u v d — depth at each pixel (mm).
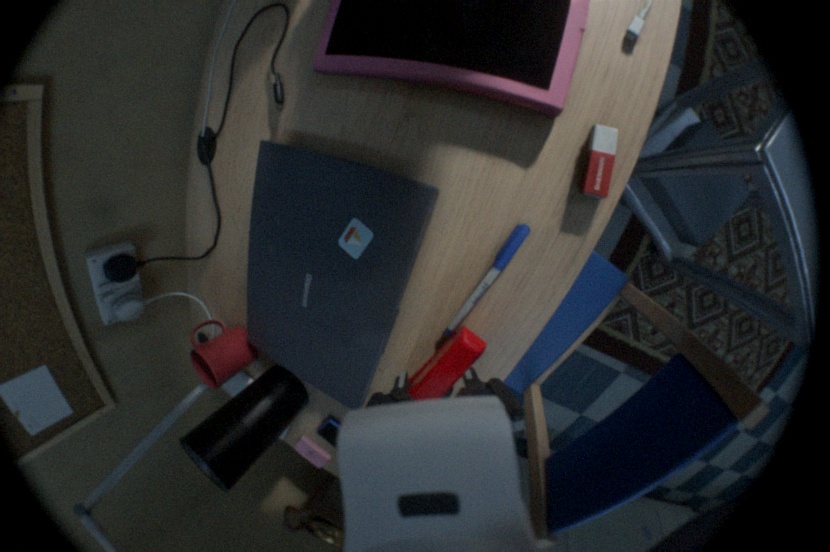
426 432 74
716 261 593
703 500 713
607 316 828
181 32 252
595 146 168
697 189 432
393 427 78
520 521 60
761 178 146
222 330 425
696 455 140
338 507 967
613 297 444
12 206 134
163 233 400
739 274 549
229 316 438
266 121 289
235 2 254
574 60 150
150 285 408
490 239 234
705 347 197
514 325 247
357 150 257
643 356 794
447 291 264
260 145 273
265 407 325
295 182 267
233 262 387
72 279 253
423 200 222
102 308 300
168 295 415
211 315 468
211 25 285
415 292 278
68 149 191
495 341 259
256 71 275
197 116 338
